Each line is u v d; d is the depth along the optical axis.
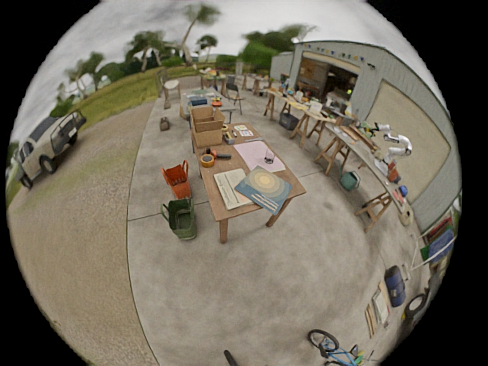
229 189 0.891
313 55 3.575
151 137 2.538
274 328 0.828
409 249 1.082
